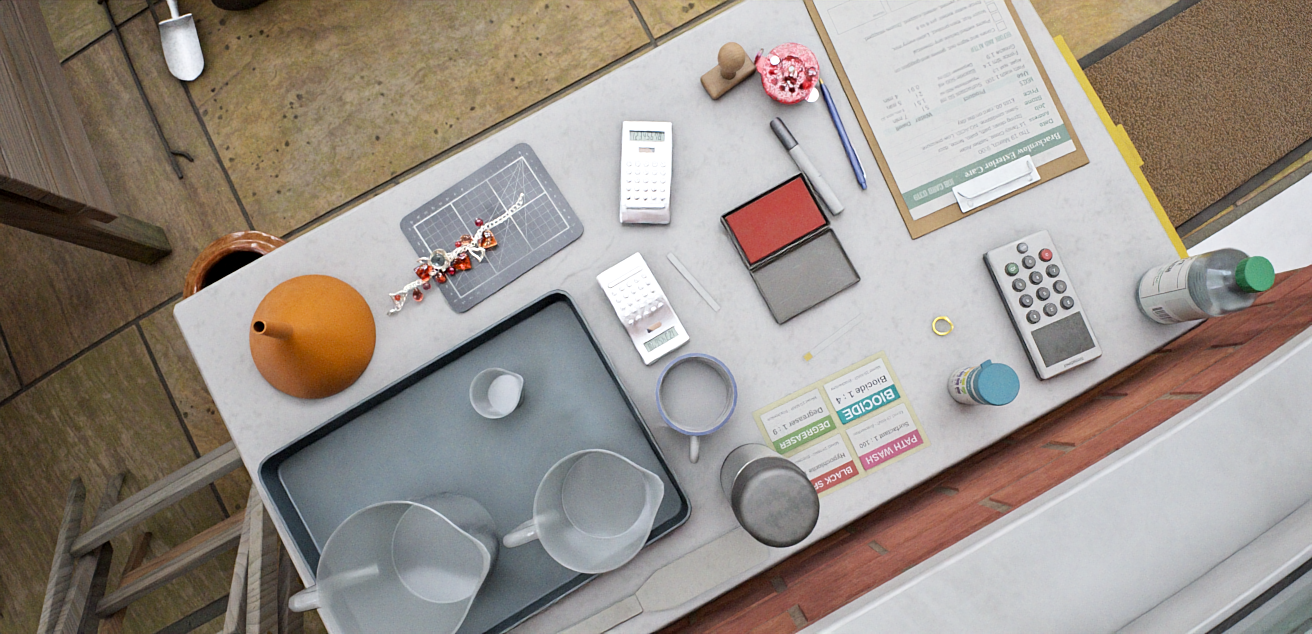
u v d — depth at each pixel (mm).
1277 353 692
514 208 1028
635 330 1006
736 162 1036
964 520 878
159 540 1727
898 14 1047
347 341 986
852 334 1019
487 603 990
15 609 1713
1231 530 666
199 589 1719
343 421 997
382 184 1791
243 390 1014
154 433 1745
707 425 994
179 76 1793
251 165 1790
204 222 1780
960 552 668
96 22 1817
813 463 1005
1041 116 1037
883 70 1041
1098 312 1021
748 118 1041
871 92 1039
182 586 1718
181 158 1792
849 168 1036
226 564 1722
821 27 1047
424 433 1005
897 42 1044
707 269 1026
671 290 1023
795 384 1014
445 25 1815
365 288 1023
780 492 742
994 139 1034
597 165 1036
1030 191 1033
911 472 1006
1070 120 1040
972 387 932
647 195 1017
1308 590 598
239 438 1009
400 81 1805
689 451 982
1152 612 653
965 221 1030
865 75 1041
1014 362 1017
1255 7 1804
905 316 1021
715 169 1035
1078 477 685
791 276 1022
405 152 1792
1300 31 1801
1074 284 1024
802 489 742
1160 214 1503
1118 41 1807
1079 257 1027
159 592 1717
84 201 1350
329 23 1815
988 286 1024
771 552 998
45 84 1383
